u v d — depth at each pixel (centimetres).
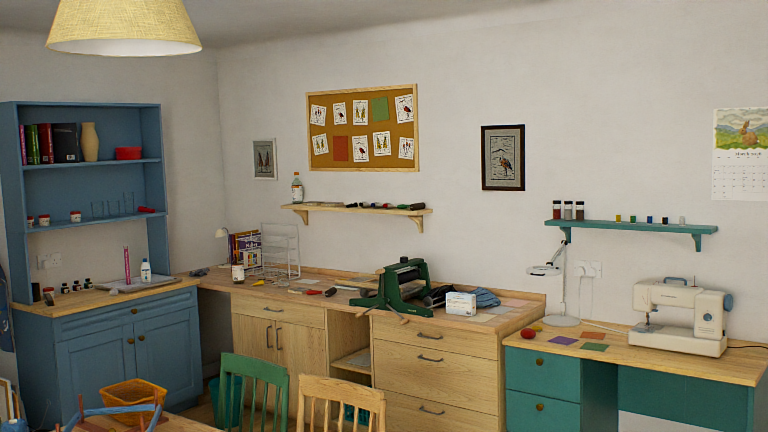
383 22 413.3
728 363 296.3
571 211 361.8
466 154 403.0
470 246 408.5
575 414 323.2
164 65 481.3
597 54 352.3
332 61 453.2
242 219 520.9
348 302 395.4
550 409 330.4
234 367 287.3
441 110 409.4
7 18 361.8
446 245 418.2
